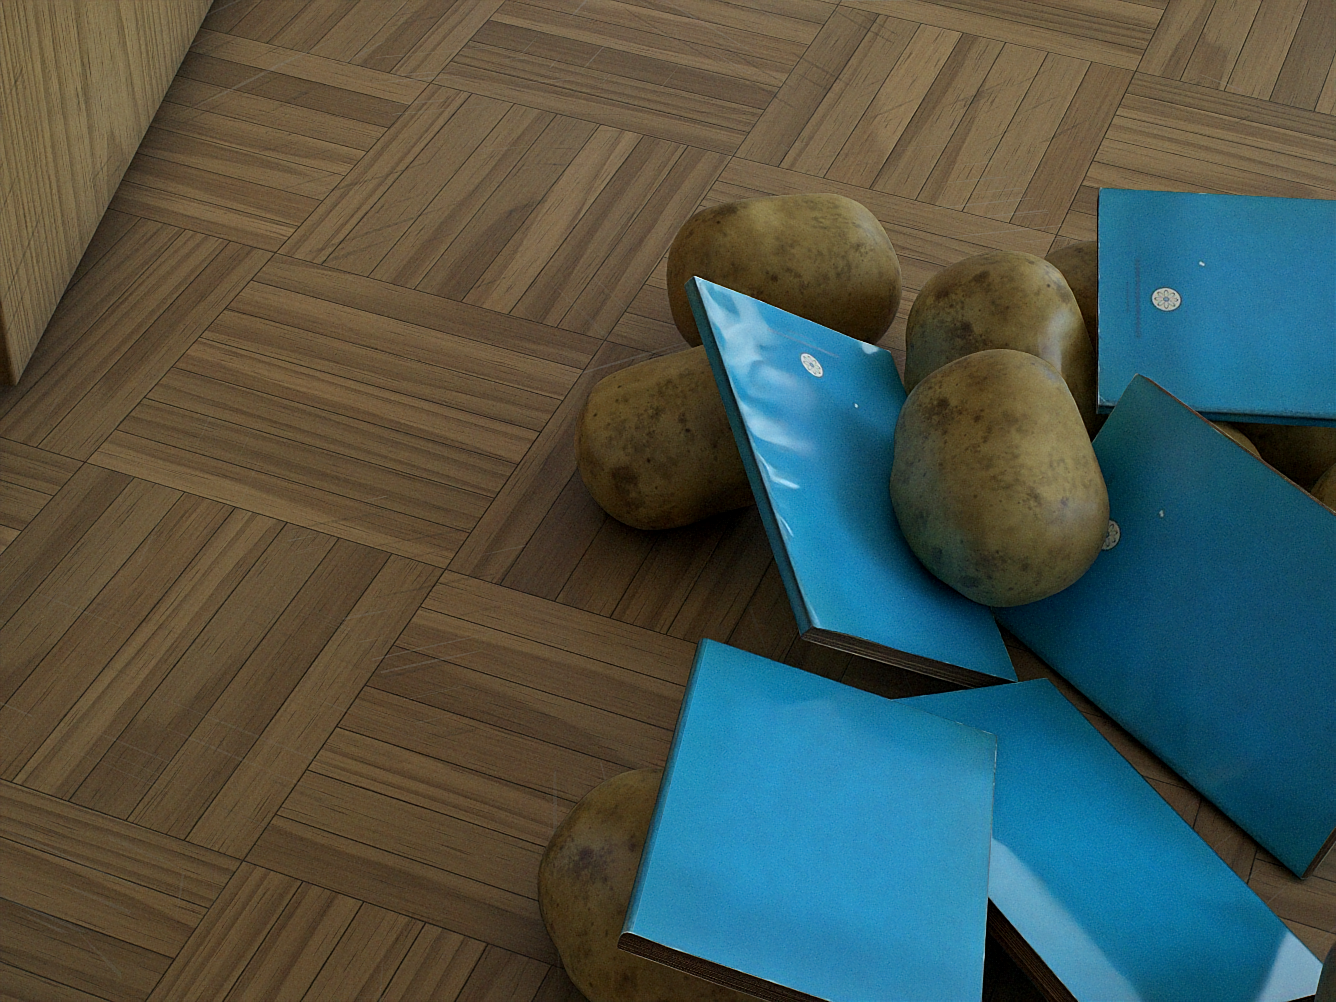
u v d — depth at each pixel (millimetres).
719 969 703
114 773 861
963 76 1240
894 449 914
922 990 718
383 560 950
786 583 848
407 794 858
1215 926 806
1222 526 877
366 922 815
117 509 966
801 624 837
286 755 870
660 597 940
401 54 1236
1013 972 809
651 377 950
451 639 918
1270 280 972
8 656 902
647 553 959
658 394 942
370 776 864
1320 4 1310
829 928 729
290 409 1018
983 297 954
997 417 880
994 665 898
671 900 719
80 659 903
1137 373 907
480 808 855
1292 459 974
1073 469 879
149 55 1149
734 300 934
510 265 1101
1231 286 971
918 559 899
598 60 1238
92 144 1077
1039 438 878
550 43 1249
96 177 1087
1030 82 1238
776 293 1005
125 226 1113
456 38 1250
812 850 759
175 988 791
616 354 1054
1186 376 948
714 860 740
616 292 1089
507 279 1093
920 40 1266
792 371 930
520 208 1136
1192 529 884
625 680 905
